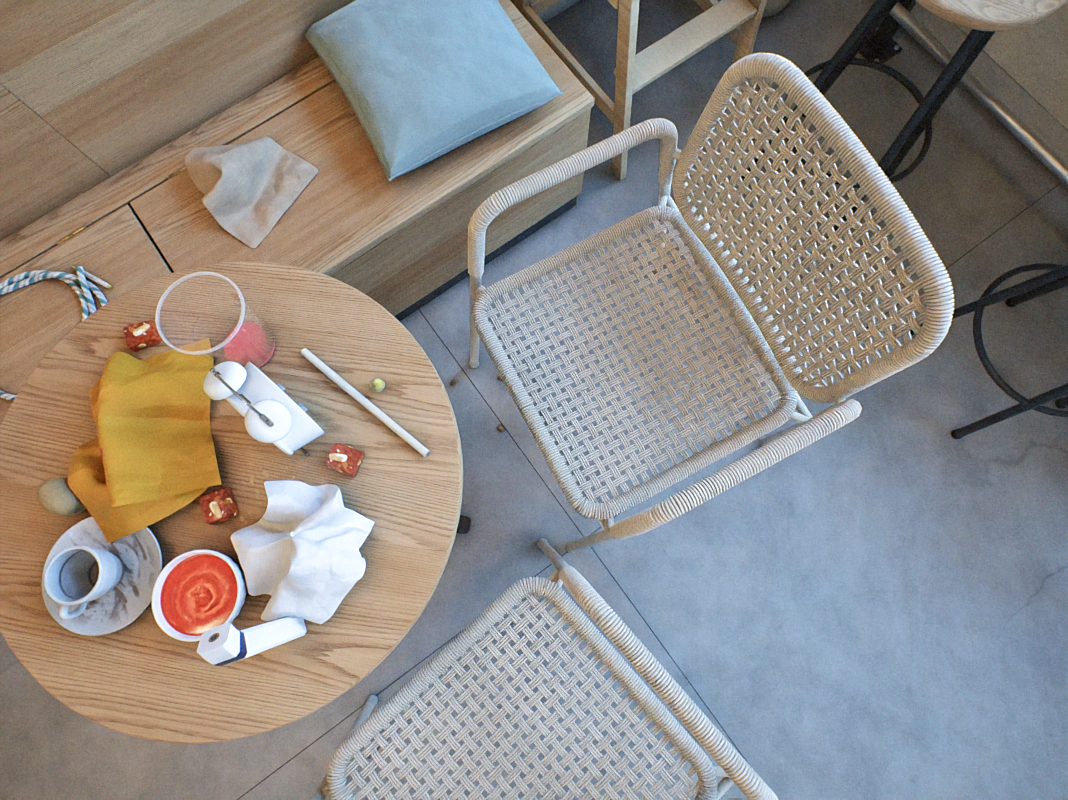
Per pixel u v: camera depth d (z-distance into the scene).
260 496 0.727
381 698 1.367
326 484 0.725
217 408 0.751
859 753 1.338
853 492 1.464
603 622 0.768
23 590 0.704
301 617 0.668
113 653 0.688
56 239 1.148
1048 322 1.557
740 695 1.365
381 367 0.761
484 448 1.492
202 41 1.074
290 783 1.330
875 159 1.663
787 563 1.428
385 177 1.174
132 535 0.706
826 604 1.408
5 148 1.022
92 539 0.707
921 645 1.387
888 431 1.496
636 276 1.119
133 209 1.188
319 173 1.177
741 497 1.463
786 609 1.406
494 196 0.902
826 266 0.876
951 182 1.646
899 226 0.740
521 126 1.198
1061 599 1.408
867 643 1.388
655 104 1.704
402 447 0.739
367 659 0.686
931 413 1.506
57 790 1.330
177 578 0.675
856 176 0.765
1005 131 1.680
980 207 1.629
